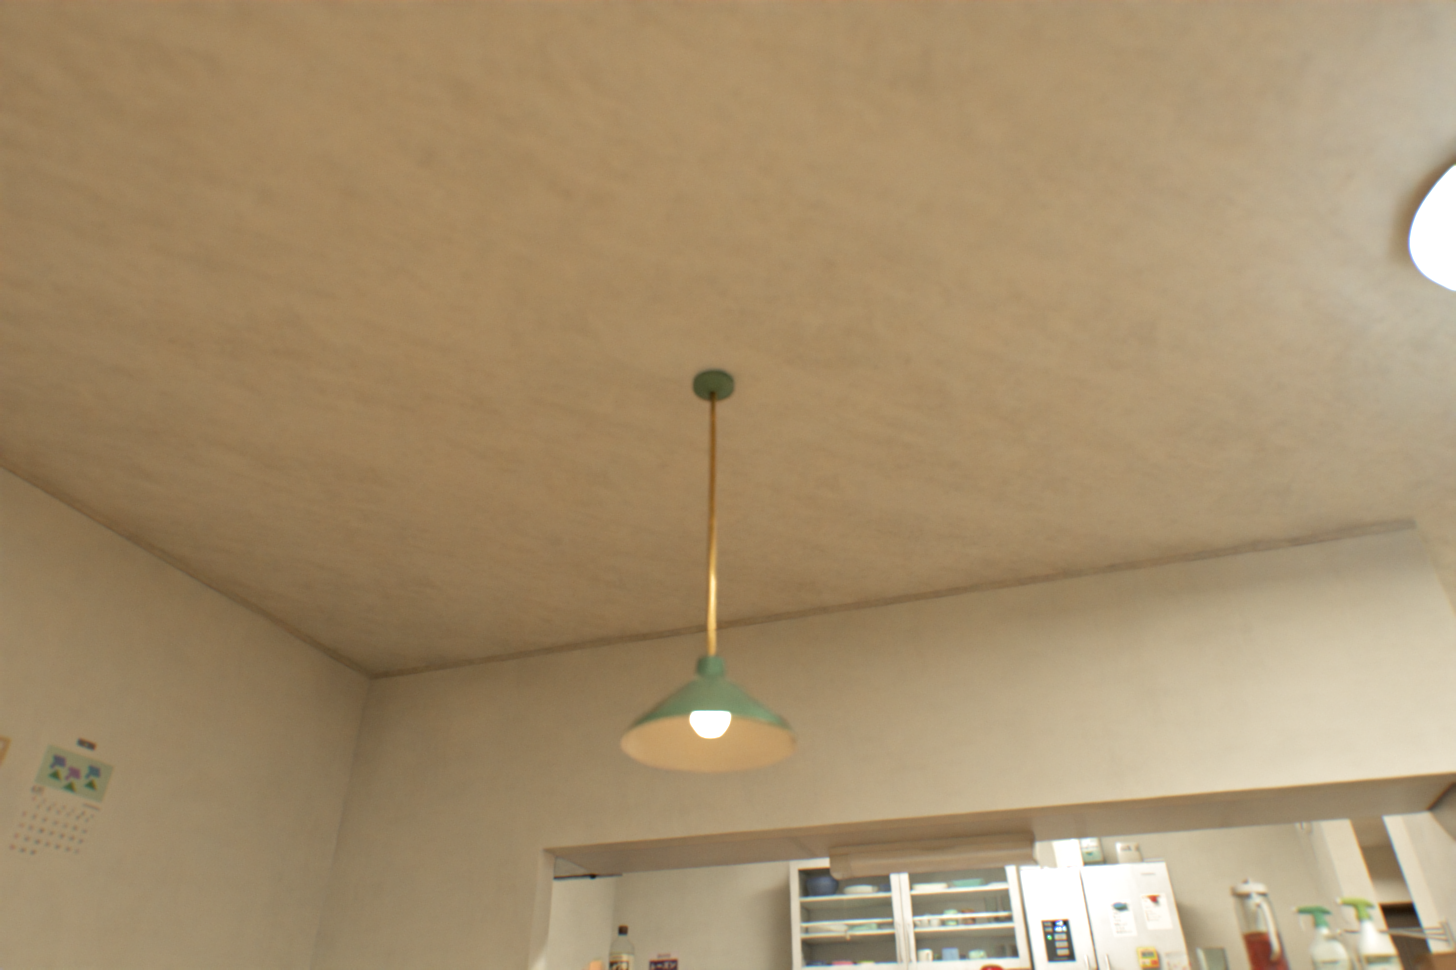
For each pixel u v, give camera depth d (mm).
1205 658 3082
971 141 1886
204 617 3377
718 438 2713
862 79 1774
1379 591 3015
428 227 2070
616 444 2737
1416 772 2737
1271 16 1672
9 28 1692
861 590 3495
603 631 3792
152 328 2335
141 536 3173
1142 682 3107
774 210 2030
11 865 2617
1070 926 4440
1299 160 1923
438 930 3457
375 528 3129
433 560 3309
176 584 3291
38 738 2751
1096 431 2684
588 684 3782
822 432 2689
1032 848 3253
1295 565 3139
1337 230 2075
